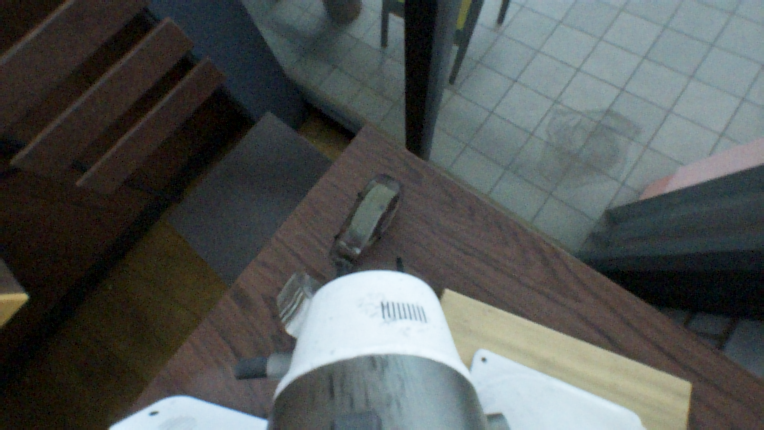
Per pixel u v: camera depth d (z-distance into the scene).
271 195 0.602
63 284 0.986
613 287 0.221
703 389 0.197
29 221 0.794
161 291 1.066
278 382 0.234
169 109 0.494
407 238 0.251
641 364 0.197
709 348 0.203
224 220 0.600
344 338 0.091
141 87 0.446
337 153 1.124
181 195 1.165
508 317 0.214
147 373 0.992
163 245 1.116
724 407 0.193
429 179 0.263
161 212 1.142
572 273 0.227
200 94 0.518
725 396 0.195
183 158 1.073
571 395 0.179
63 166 0.430
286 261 0.260
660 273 0.495
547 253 0.233
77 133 0.420
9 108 0.357
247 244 0.579
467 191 0.255
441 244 0.246
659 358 0.205
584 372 0.199
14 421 1.008
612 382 0.195
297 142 0.628
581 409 0.155
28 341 1.010
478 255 0.240
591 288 0.222
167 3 0.573
